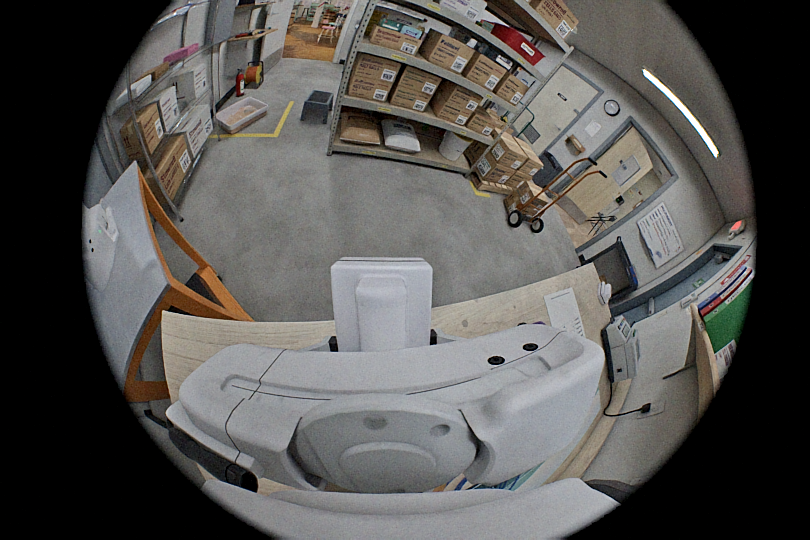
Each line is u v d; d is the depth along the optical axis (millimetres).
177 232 397
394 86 1309
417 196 1790
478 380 69
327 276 1128
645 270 1680
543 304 466
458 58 1111
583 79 2246
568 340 71
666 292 1103
